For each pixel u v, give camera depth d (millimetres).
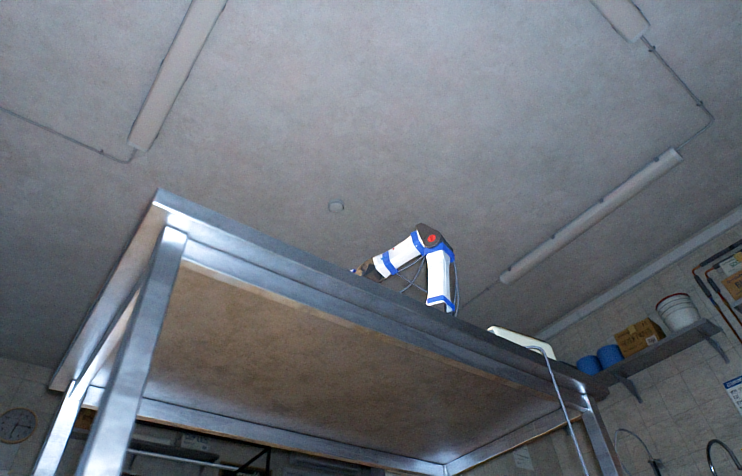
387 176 3144
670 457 3303
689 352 3471
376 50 2536
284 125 2816
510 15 2454
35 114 2641
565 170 3219
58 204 3098
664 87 2820
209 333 997
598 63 2680
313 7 2355
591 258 3903
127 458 4413
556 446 4010
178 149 2875
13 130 2700
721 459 3069
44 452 973
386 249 3639
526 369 1212
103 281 3657
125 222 3252
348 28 2442
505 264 3872
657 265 3882
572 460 3852
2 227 3200
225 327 986
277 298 859
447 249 1463
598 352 3801
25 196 3033
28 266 3481
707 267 3602
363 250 3628
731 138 3129
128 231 3312
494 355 1149
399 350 1100
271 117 2772
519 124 2932
